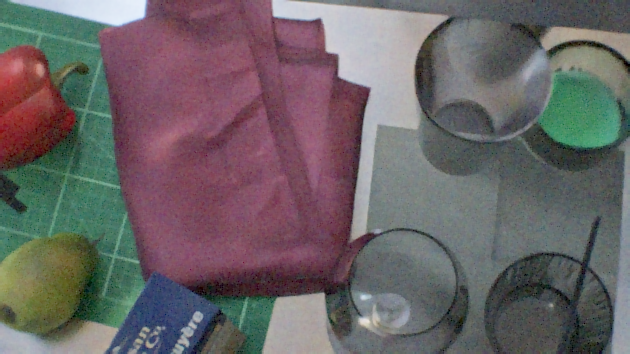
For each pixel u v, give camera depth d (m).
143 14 1.037
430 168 1.020
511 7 0.603
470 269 1.004
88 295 0.998
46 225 1.009
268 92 1.014
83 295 0.998
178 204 0.987
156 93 1.012
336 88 1.013
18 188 0.917
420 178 1.019
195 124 1.008
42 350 0.992
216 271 0.972
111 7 1.049
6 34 1.041
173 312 0.785
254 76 1.015
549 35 1.044
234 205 0.995
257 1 1.047
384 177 1.019
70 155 1.021
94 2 1.050
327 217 0.993
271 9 1.045
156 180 0.993
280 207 0.994
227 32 1.028
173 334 0.783
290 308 0.999
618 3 0.584
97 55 1.037
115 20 1.047
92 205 1.013
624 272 1.005
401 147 1.024
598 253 1.007
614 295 1.000
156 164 0.997
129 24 1.026
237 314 0.995
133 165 1.002
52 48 1.039
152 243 0.980
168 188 0.990
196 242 0.981
